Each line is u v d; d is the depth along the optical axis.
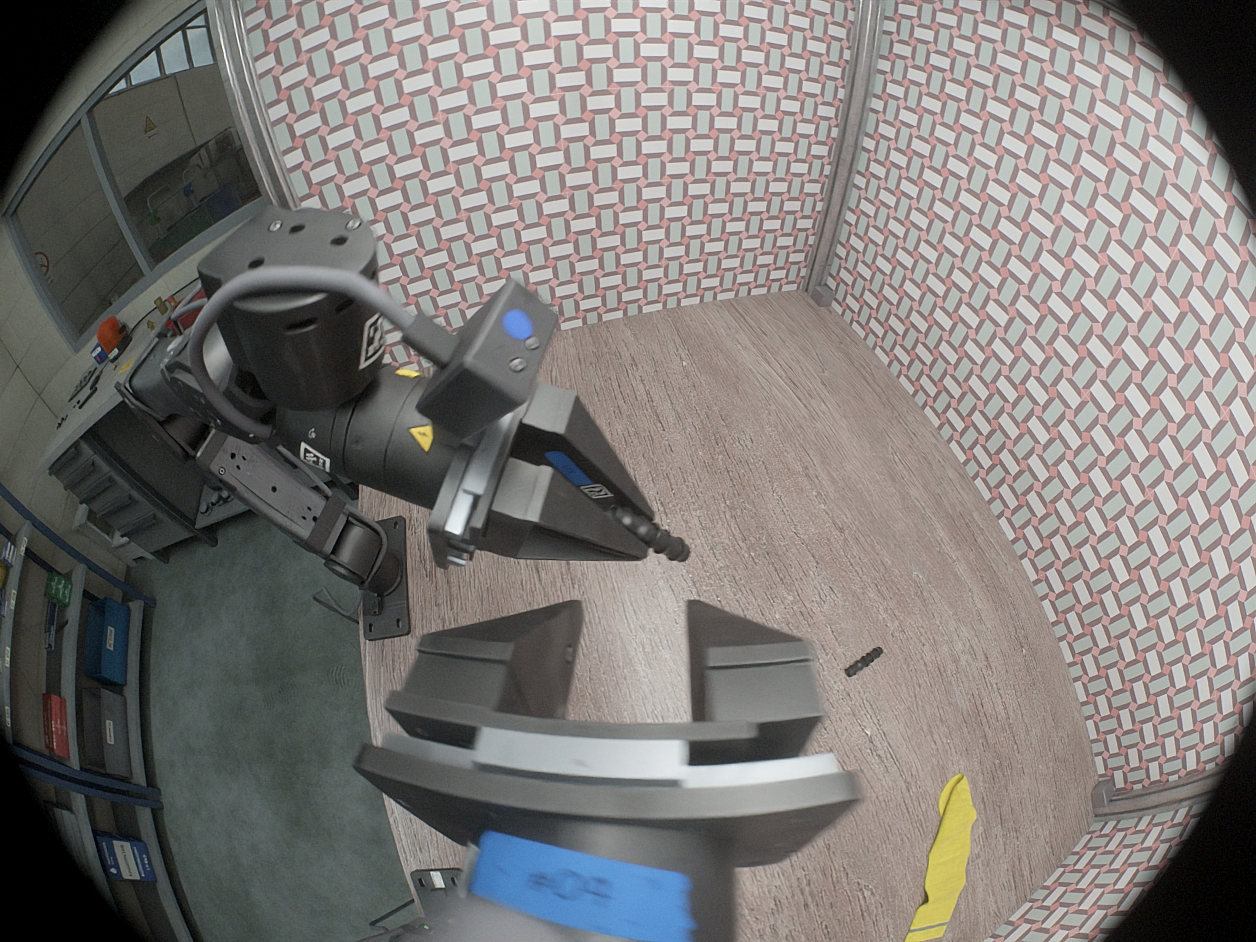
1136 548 0.282
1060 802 0.265
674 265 0.803
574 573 0.566
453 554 0.204
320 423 0.162
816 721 0.074
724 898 0.052
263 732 0.975
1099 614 0.346
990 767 0.349
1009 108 0.281
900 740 0.405
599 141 0.561
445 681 0.087
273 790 0.854
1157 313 0.198
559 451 0.203
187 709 0.946
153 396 0.186
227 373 0.139
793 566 0.559
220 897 0.466
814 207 0.754
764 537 0.586
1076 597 0.397
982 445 0.584
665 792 0.060
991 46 0.233
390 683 0.474
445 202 0.568
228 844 0.654
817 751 0.415
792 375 0.767
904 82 0.428
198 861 0.535
